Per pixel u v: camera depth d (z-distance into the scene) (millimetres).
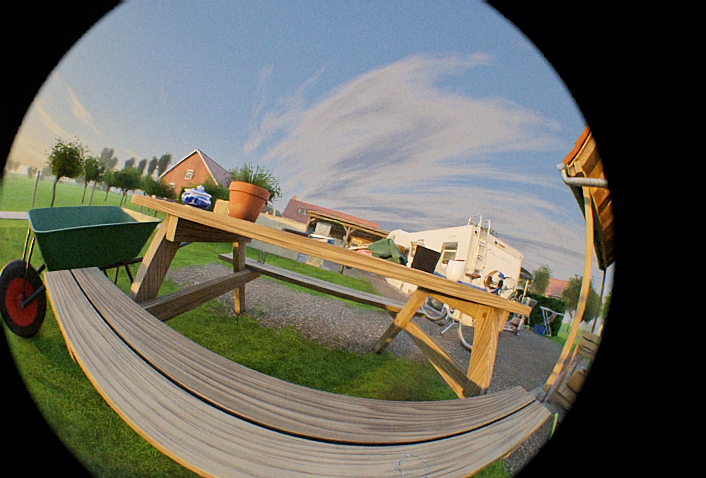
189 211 481
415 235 5459
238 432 173
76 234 347
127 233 660
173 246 565
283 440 180
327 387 836
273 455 147
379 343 1321
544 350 1101
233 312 1420
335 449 172
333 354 1199
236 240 967
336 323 1790
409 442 178
